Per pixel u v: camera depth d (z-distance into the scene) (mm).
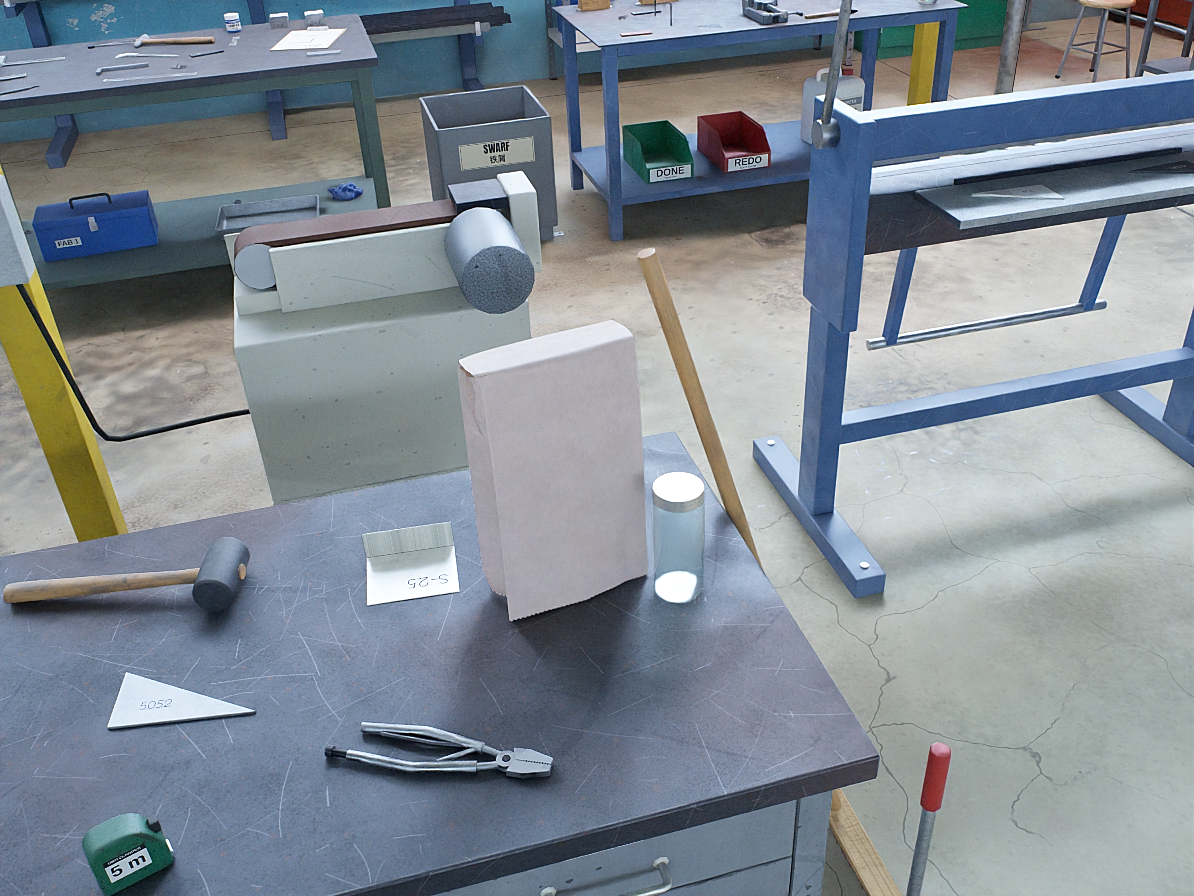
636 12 4533
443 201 2372
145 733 1257
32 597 1446
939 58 4560
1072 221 2611
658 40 4157
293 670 1333
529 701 1274
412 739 1221
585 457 1318
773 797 1173
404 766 1187
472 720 1254
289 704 1286
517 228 2334
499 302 2160
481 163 4356
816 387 2678
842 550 2727
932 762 1280
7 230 1796
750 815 1229
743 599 1407
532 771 1174
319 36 4200
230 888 1081
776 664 1307
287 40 4168
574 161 4986
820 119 2389
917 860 1382
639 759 1196
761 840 1260
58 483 2130
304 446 2324
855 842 1962
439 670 1323
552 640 1358
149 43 4218
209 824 1147
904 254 2714
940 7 4414
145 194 4312
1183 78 2506
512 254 2114
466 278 2114
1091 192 2397
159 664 1351
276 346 2189
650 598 1416
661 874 1215
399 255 2289
